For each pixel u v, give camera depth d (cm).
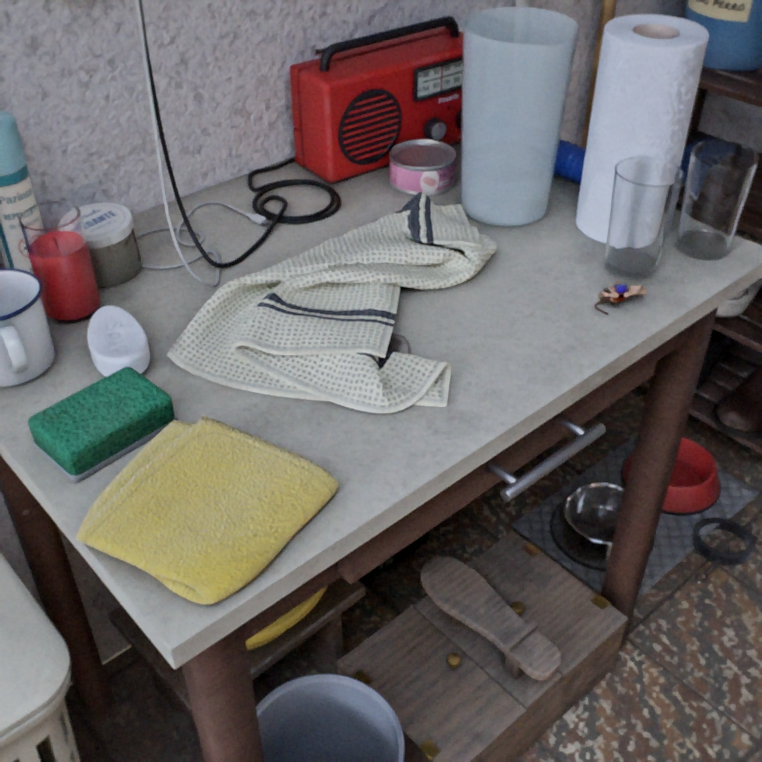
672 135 97.6
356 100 111.9
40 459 78.1
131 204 111.4
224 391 85.2
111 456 77.3
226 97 113.2
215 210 112.5
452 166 114.9
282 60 116.2
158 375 87.1
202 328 90.7
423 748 121.7
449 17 119.3
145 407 78.2
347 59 115.1
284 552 70.0
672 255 103.8
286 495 71.5
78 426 76.3
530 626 127.7
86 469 75.9
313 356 86.7
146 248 105.4
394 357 87.1
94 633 144.0
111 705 142.6
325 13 117.2
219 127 114.6
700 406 186.3
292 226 109.3
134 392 79.7
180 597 66.7
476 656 132.9
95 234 95.5
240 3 108.3
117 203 110.0
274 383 85.6
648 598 158.7
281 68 116.7
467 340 91.3
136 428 78.0
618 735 138.8
